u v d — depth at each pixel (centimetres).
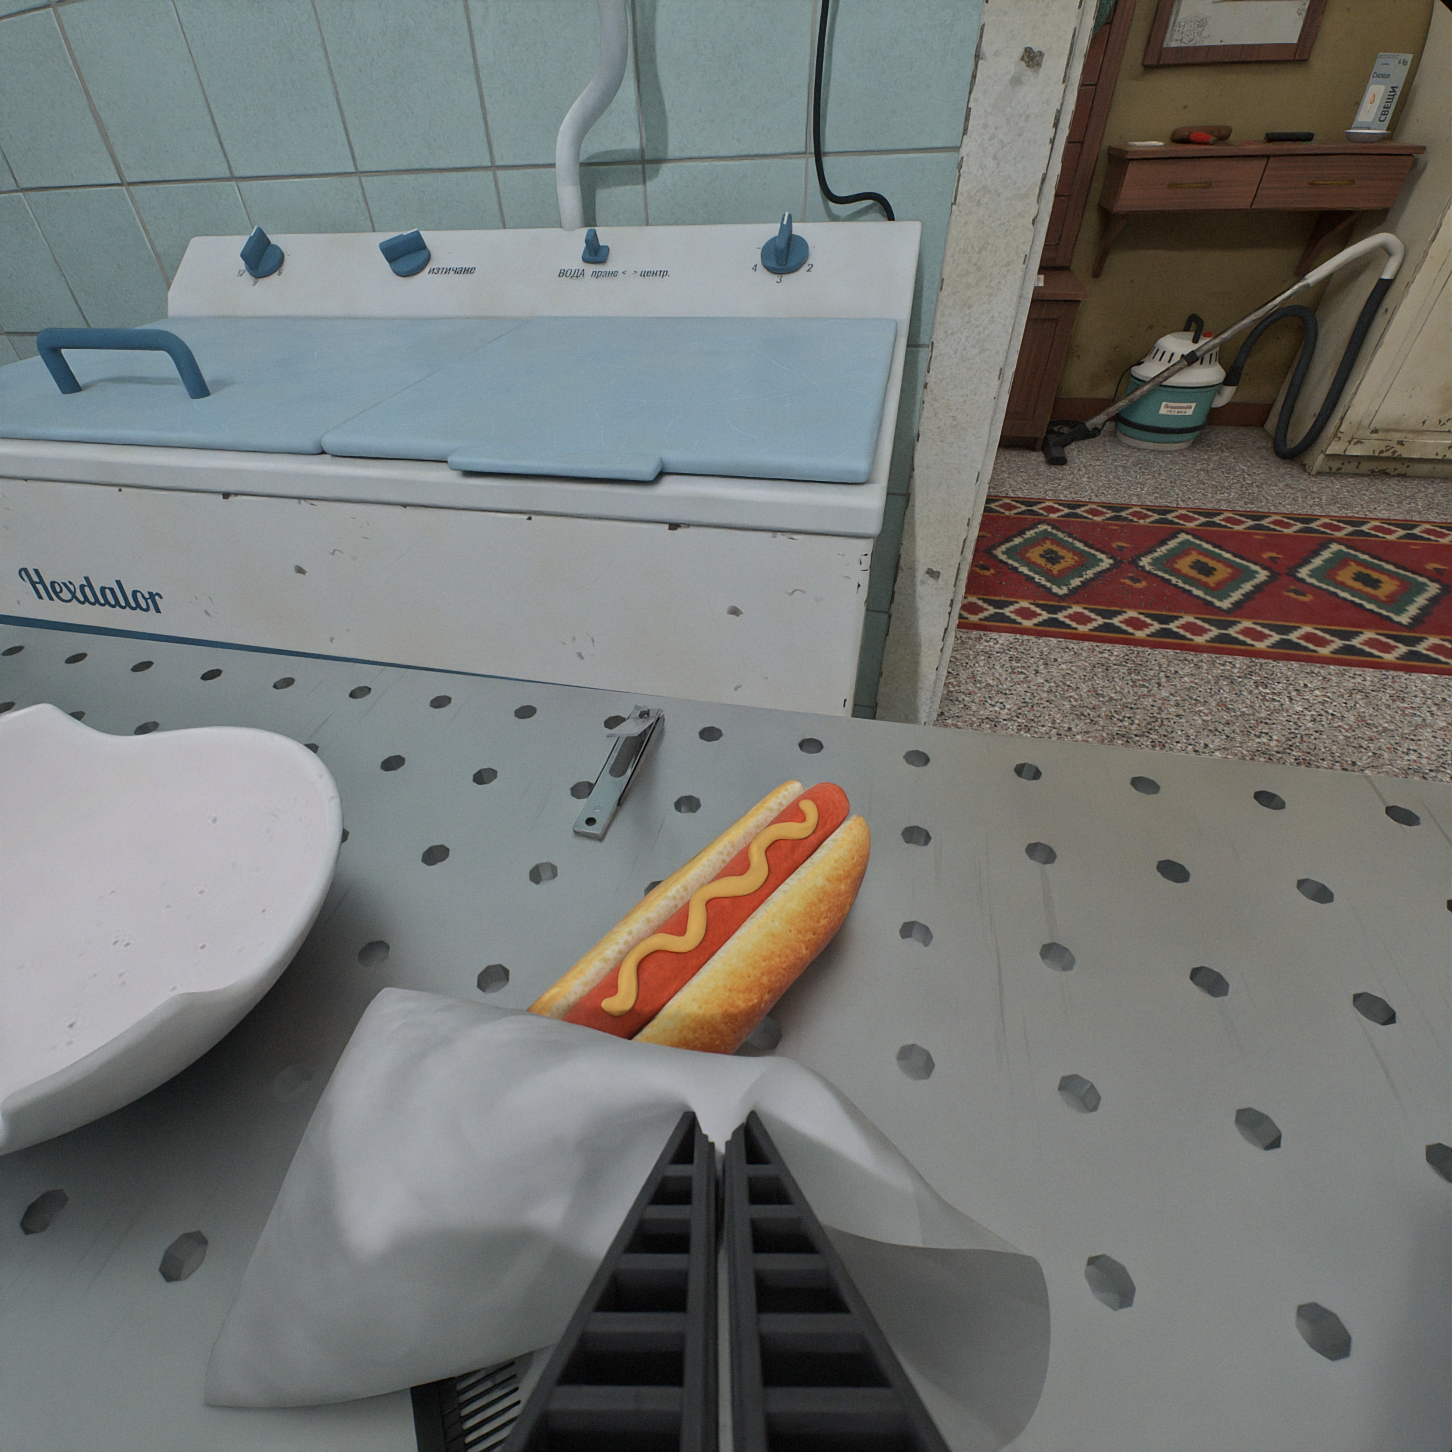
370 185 74.6
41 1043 25.2
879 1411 7.0
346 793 35.4
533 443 40.7
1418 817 31.5
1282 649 158.3
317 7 66.2
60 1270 20.8
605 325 62.7
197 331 70.6
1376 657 154.8
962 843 31.5
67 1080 18.0
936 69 58.9
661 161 67.5
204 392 52.2
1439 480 221.5
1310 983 25.9
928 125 61.2
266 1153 23.0
